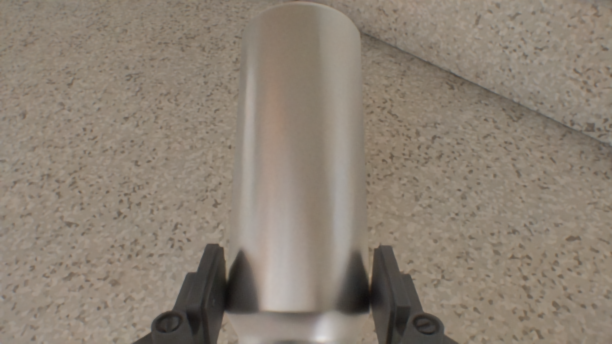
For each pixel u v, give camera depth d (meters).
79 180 0.344
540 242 0.292
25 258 0.301
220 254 0.177
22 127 0.387
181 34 0.472
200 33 0.472
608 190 0.316
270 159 0.186
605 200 0.311
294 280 0.168
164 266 0.292
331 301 0.168
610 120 0.330
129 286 0.284
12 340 0.264
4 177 0.349
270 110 0.193
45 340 0.263
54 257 0.300
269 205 0.179
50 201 0.332
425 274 0.280
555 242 0.291
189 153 0.358
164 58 0.445
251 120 0.198
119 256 0.298
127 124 0.384
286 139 0.186
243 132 0.201
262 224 0.178
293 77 0.195
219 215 0.317
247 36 0.219
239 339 0.183
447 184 0.326
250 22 0.219
